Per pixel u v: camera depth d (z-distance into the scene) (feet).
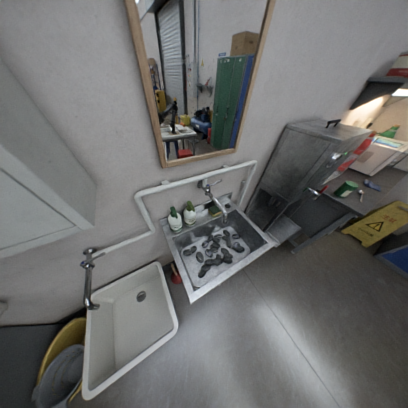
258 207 4.567
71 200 0.856
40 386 2.125
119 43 0.874
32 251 1.546
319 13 1.377
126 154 1.353
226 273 1.936
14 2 0.640
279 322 3.510
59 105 0.922
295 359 3.052
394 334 3.446
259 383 2.785
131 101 1.098
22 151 0.620
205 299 3.798
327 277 4.395
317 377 2.878
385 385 2.844
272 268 4.522
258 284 4.144
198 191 2.370
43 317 2.578
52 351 2.496
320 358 3.081
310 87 2.034
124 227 2.041
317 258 4.861
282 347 3.180
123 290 3.276
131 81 1.020
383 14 1.801
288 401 2.644
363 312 3.754
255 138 2.185
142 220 2.140
